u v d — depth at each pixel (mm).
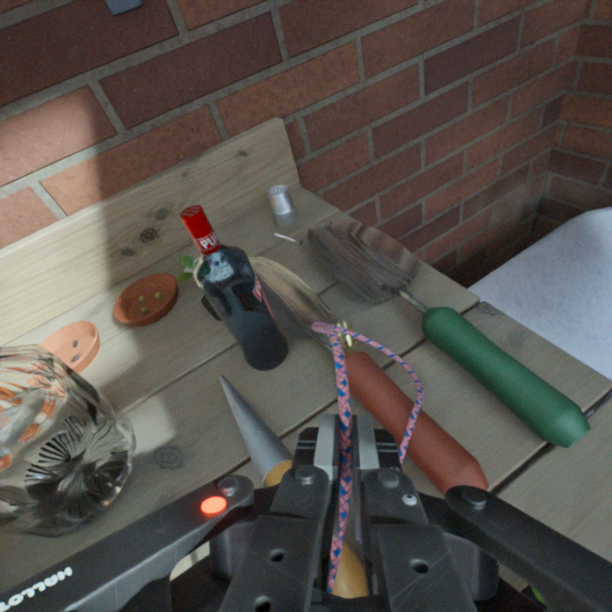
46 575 63
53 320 453
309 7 424
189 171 438
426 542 62
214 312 362
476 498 78
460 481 197
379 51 497
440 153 664
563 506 200
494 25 566
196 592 80
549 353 262
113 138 400
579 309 694
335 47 464
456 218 798
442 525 79
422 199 709
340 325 330
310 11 427
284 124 488
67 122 372
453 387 263
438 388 265
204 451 277
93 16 337
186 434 292
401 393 244
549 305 686
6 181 373
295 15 421
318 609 57
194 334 370
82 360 364
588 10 637
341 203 614
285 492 85
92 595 59
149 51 373
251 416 265
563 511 198
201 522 75
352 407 272
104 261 446
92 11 335
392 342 303
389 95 543
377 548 64
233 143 446
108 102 379
